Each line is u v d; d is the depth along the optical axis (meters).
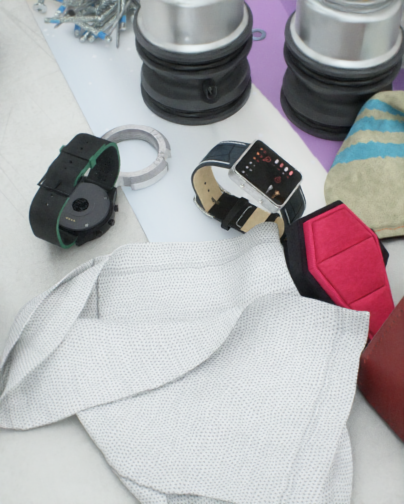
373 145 0.536
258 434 0.429
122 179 0.551
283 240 0.504
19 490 0.432
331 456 0.412
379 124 0.545
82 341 0.468
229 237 0.531
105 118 0.598
